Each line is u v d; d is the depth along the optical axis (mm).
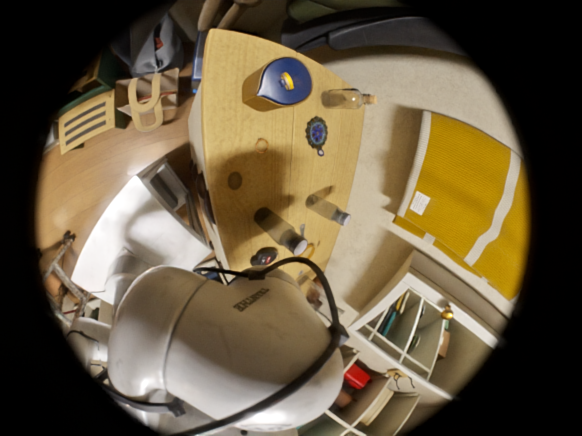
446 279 191
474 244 113
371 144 332
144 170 259
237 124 151
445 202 159
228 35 70
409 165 265
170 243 324
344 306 616
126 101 271
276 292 77
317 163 277
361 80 256
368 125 314
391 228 359
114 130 348
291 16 80
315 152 259
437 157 154
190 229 384
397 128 252
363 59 208
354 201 445
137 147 514
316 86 182
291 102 124
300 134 217
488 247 80
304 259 74
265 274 97
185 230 343
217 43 72
